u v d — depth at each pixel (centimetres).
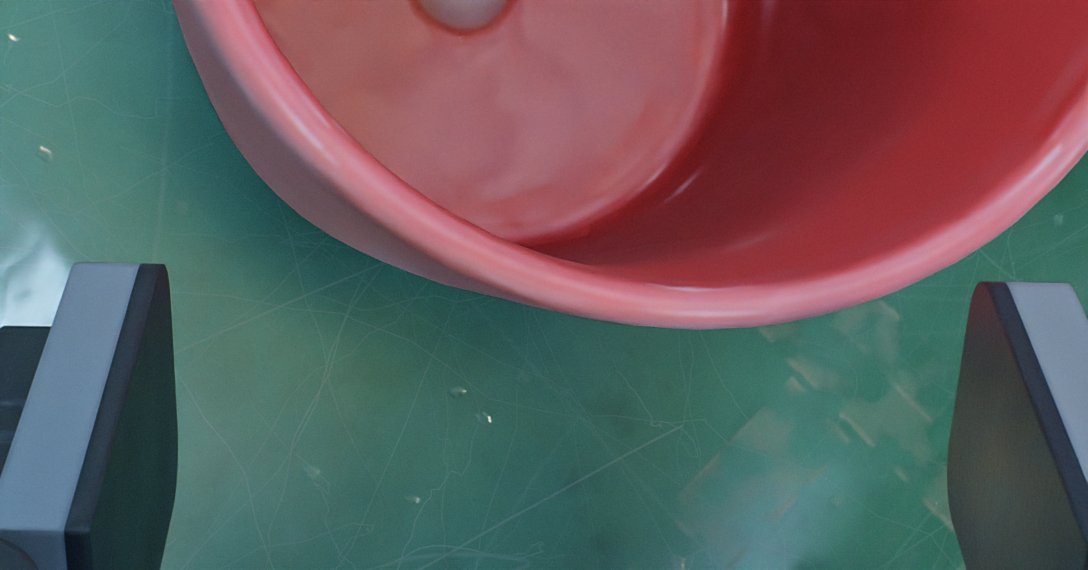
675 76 30.1
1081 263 32.5
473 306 29.8
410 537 29.2
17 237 28.2
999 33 24.0
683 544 30.3
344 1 28.8
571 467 29.9
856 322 31.4
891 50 26.2
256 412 28.8
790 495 30.8
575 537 29.8
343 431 29.1
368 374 29.3
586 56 29.7
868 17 27.1
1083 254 32.5
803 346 31.1
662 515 30.2
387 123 28.8
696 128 30.0
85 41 28.7
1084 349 16.1
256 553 28.6
